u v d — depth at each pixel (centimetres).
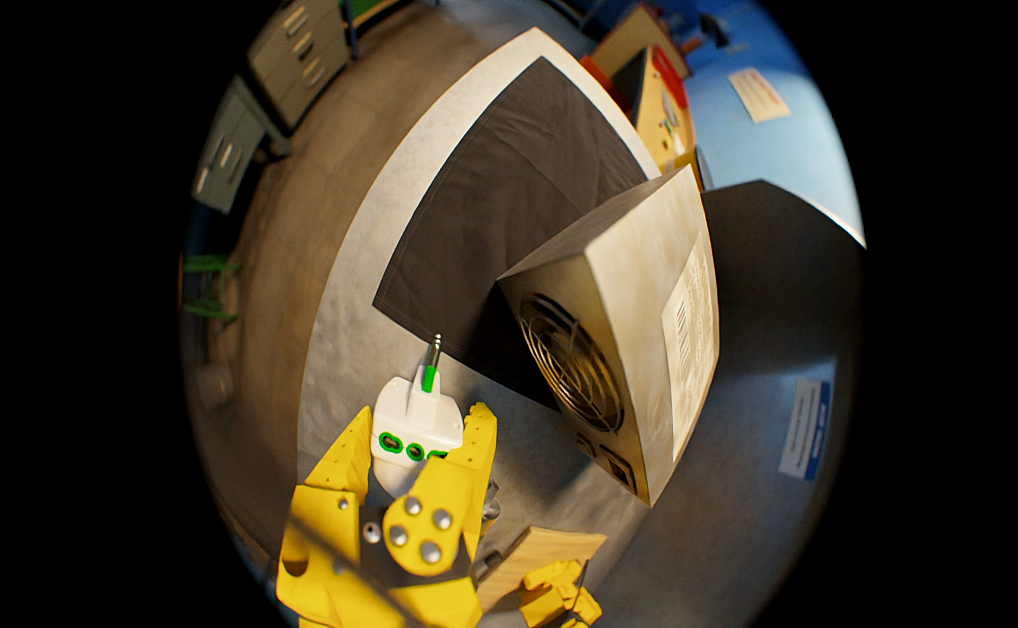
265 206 37.6
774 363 15.8
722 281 27.5
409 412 7.2
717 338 12.1
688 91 57.6
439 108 10.6
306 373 7.6
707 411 27.4
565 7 102.3
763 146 19.3
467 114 11.5
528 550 13.9
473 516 5.9
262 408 38.2
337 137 57.8
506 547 14.0
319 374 8.1
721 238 21.6
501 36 91.0
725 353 27.9
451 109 11.0
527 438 14.4
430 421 7.5
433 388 8.6
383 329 10.2
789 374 11.6
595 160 16.3
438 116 10.6
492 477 12.2
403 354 10.7
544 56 13.8
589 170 16.0
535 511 15.1
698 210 9.3
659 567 17.8
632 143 19.3
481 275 12.5
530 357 14.0
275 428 42.8
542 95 13.8
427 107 78.6
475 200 12.1
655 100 43.6
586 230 7.9
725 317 30.2
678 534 19.4
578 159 15.5
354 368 9.3
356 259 9.2
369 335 9.8
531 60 13.3
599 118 16.7
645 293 6.1
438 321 11.5
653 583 16.2
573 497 17.0
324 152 55.4
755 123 20.4
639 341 6.0
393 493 6.7
